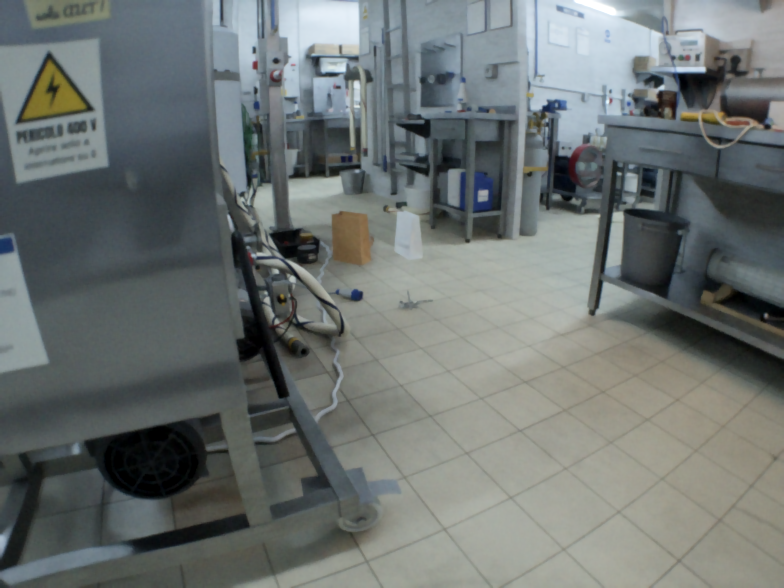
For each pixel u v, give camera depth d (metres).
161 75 0.383
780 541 0.715
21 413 0.413
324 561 0.793
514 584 0.726
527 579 0.734
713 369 1.376
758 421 1.079
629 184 4.405
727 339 1.576
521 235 3.135
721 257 1.527
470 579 0.746
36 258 0.380
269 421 0.985
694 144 1.240
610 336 1.658
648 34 4.700
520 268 2.445
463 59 3.081
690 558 0.713
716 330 1.658
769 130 1.048
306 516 0.712
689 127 1.229
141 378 0.474
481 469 1.034
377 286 2.210
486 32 2.786
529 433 1.151
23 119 0.333
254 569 0.765
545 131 4.428
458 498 0.949
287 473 1.029
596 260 1.760
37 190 0.361
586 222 3.572
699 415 1.147
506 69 2.711
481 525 0.872
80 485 0.922
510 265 2.495
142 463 0.651
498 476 1.008
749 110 1.274
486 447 1.109
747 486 0.860
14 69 0.314
